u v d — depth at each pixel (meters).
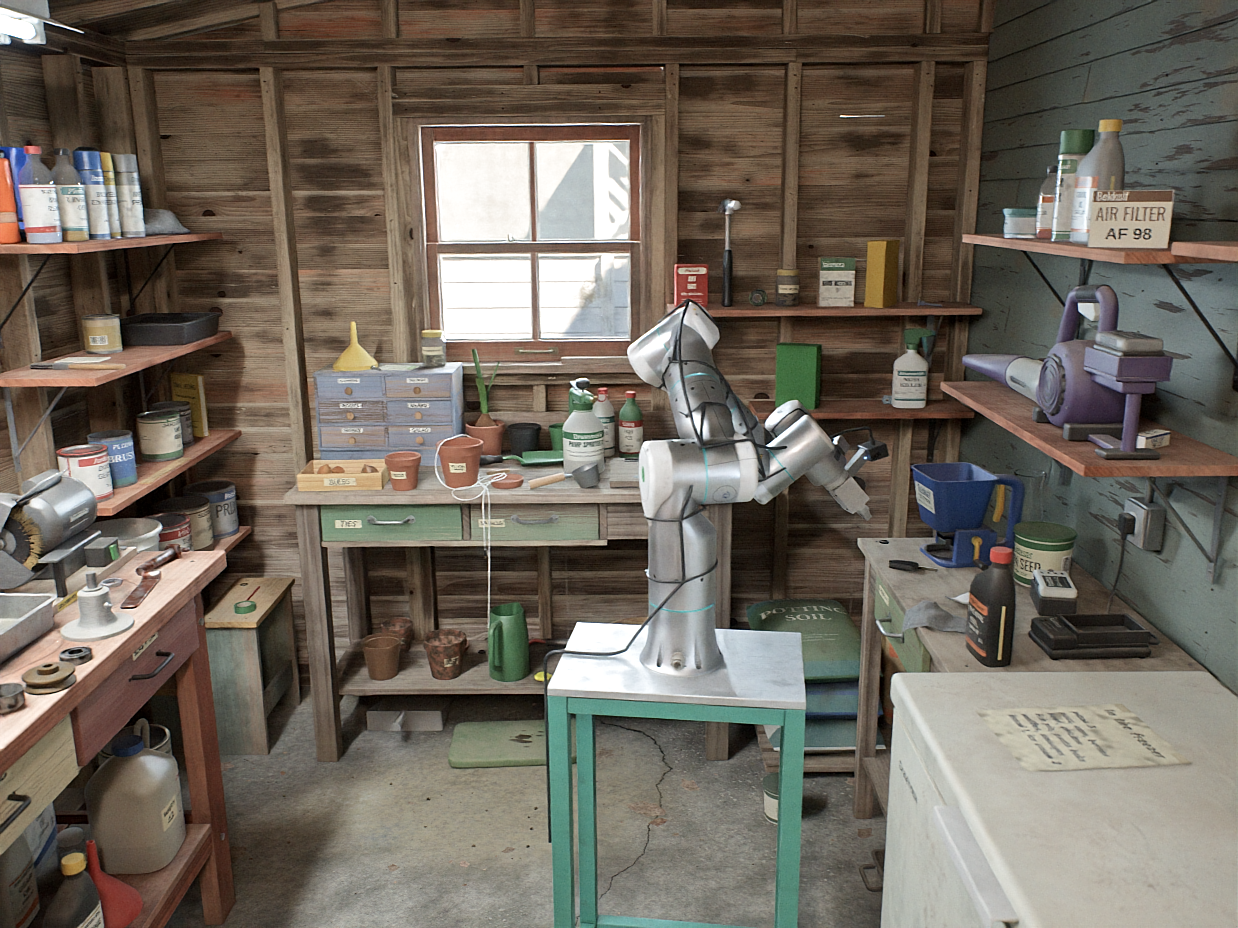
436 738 3.389
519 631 3.275
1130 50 2.350
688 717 1.872
